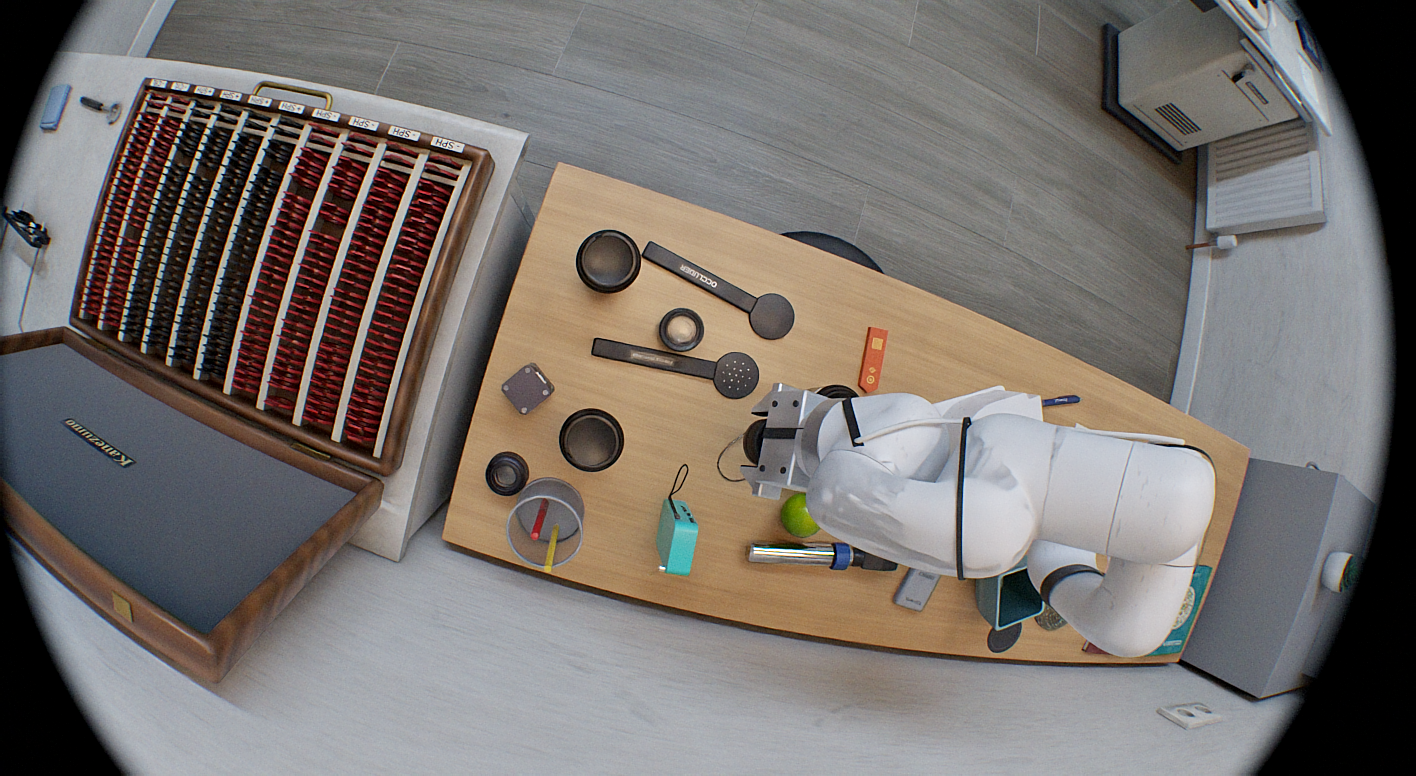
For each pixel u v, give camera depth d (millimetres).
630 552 766
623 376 760
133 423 464
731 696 600
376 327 631
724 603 784
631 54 1499
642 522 767
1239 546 915
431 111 646
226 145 572
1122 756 534
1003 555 358
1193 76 1286
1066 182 1681
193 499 414
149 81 533
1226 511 929
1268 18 902
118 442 416
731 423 779
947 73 1618
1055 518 355
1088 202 1695
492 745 393
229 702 290
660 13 1505
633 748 452
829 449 489
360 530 644
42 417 355
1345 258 1029
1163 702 730
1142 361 1741
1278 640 700
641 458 765
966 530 365
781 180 1557
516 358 743
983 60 1635
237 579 354
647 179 1513
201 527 386
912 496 394
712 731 515
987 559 361
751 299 770
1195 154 1785
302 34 1367
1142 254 1735
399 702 398
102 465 367
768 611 792
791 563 765
